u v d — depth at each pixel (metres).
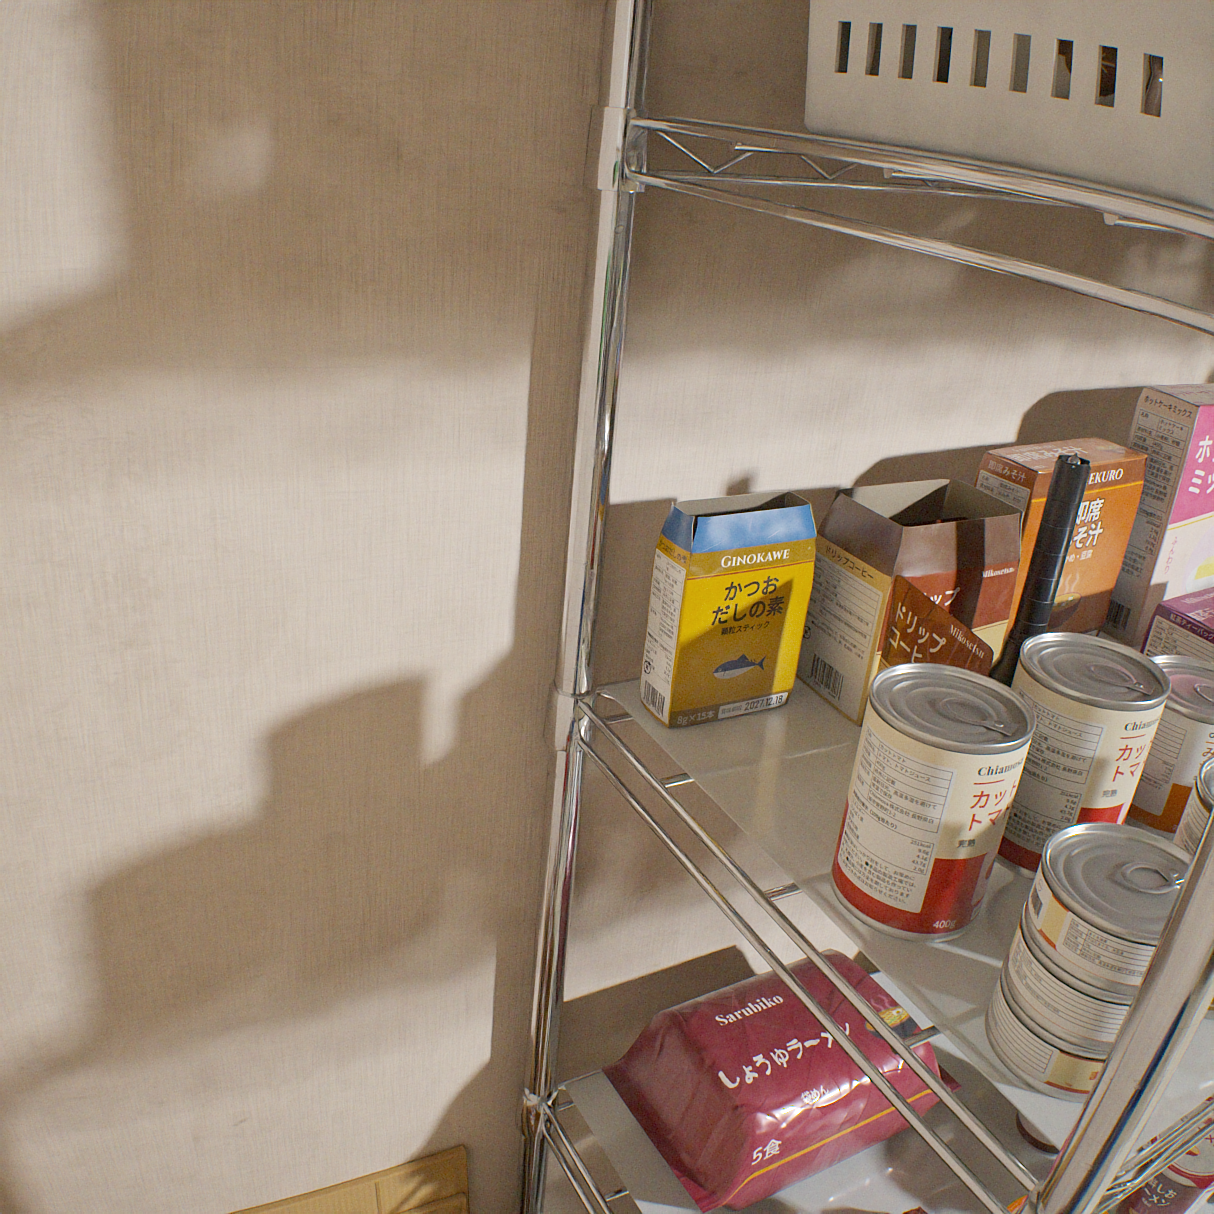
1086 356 0.839
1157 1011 0.332
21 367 0.512
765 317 0.691
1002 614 0.711
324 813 0.696
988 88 0.406
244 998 0.729
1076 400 0.854
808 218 0.448
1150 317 0.856
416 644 0.675
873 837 0.516
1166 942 0.329
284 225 0.541
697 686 0.671
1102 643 0.584
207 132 0.507
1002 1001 0.459
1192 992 0.323
